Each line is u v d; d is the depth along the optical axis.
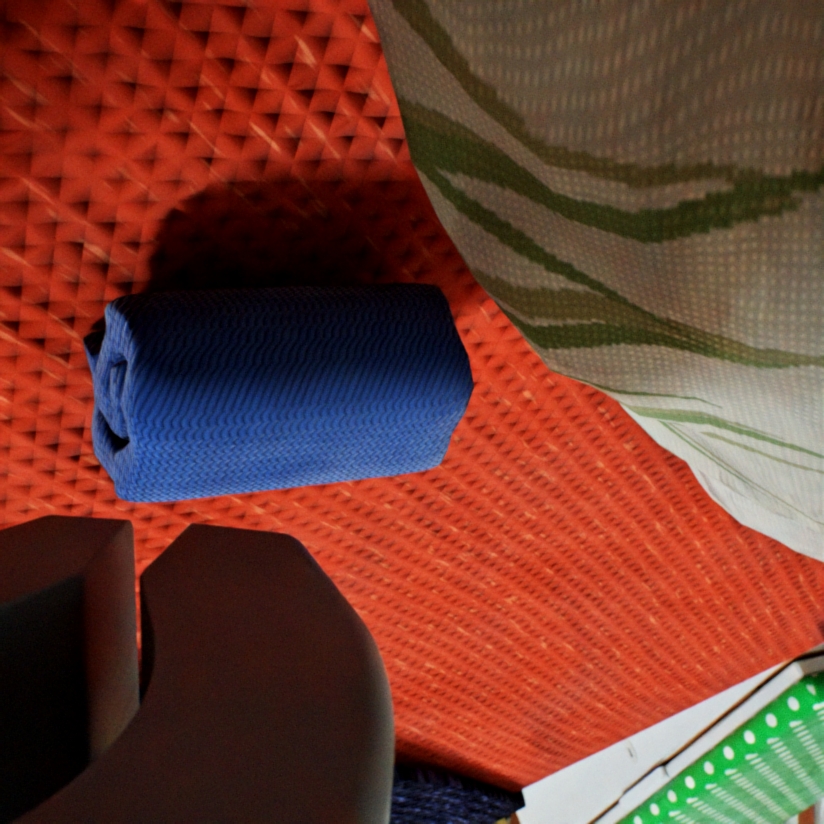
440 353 0.285
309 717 0.109
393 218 0.305
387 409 0.280
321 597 0.137
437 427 0.292
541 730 0.751
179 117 0.255
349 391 0.274
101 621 0.151
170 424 0.256
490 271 0.184
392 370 0.279
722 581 0.650
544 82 0.152
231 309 0.269
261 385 0.264
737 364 0.170
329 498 0.414
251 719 0.108
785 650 0.789
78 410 0.325
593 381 0.191
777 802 2.053
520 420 0.414
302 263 0.307
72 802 0.096
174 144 0.260
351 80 0.262
